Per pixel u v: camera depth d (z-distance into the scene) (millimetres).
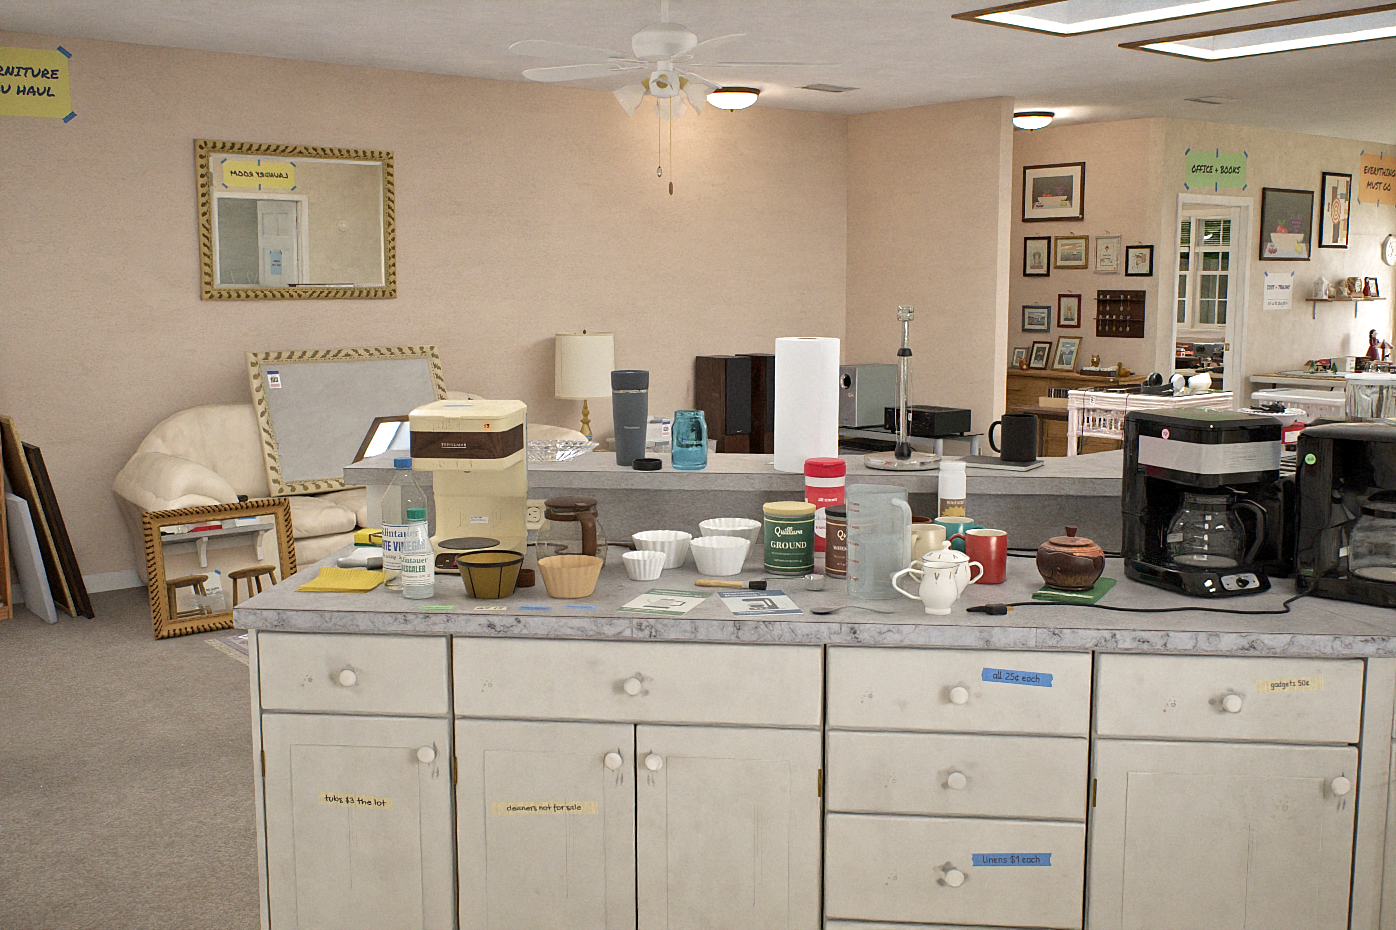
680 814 2519
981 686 2436
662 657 2487
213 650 5668
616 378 3161
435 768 2558
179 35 6361
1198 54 6943
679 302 8795
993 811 2463
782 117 9185
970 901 2488
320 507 6433
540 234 8097
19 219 6339
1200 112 9440
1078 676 2417
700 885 2533
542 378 8205
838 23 6076
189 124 6775
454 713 2577
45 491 6020
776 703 2477
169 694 5074
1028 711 2433
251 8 5719
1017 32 6308
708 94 5138
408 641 2532
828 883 2511
